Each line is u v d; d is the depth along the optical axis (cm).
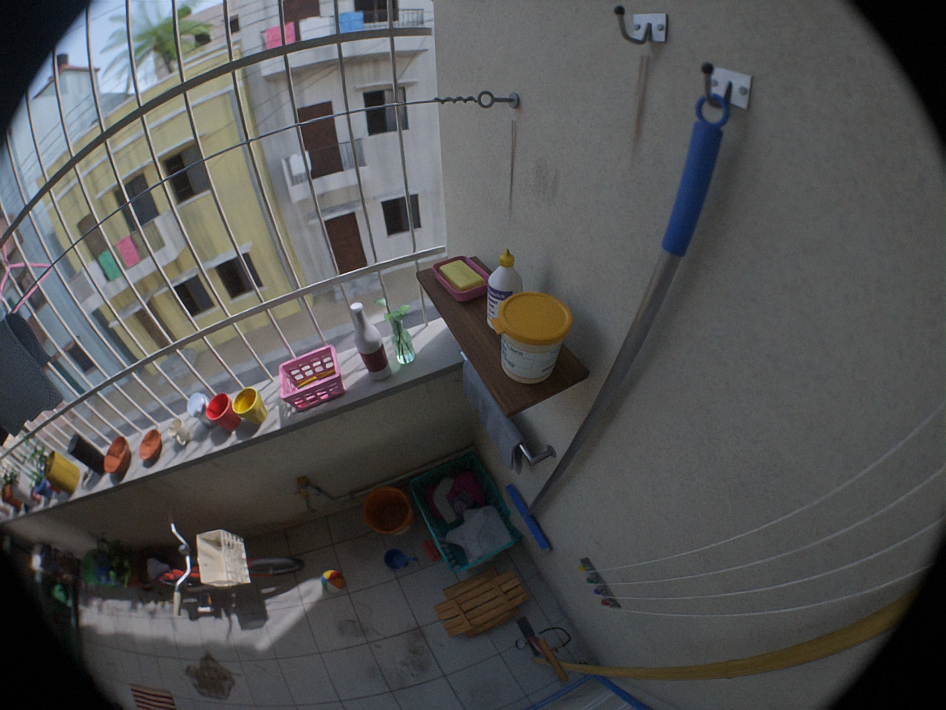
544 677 81.7
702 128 14.2
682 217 19.7
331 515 145.1
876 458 7.5
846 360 10.8
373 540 136.8
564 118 30.4
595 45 20.4
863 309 8.8
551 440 67.5
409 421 116.7
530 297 42.6
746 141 13.6
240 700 47.8
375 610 108.5
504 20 28.1
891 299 6.2
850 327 10.2
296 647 85.3
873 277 7.5
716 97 12.2
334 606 107.2
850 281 9.5
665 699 35.5
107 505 56.4
